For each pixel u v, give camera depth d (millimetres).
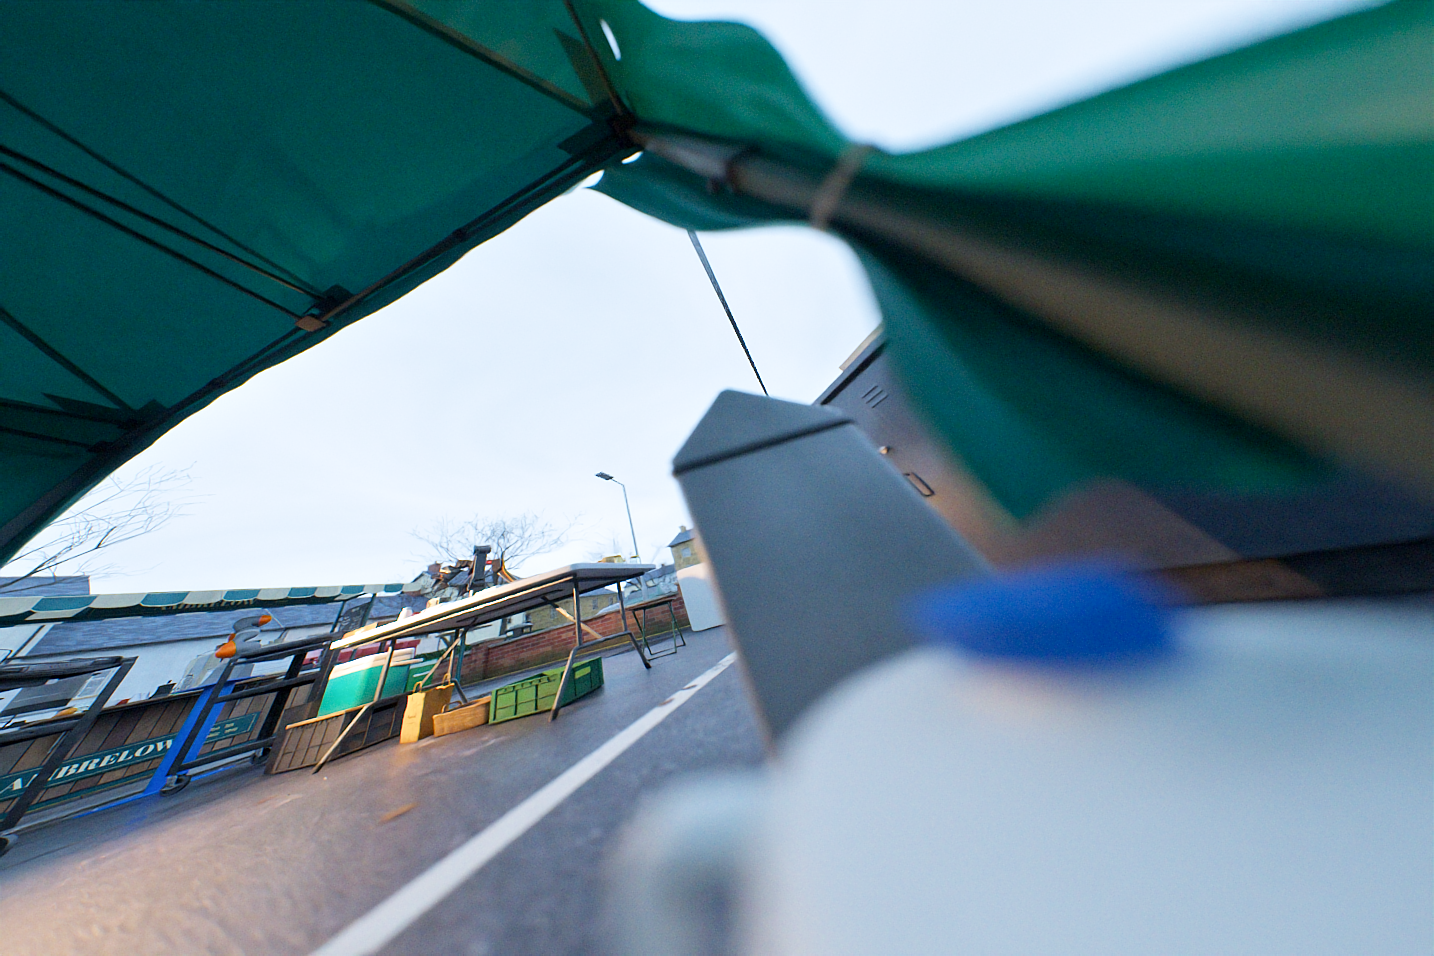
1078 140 136
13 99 780
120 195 922
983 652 80
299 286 1177
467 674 4974
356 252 1126
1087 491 707
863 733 99
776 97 300
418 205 1060
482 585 1681
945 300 210
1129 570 660
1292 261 117
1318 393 97
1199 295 114
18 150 837
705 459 529
